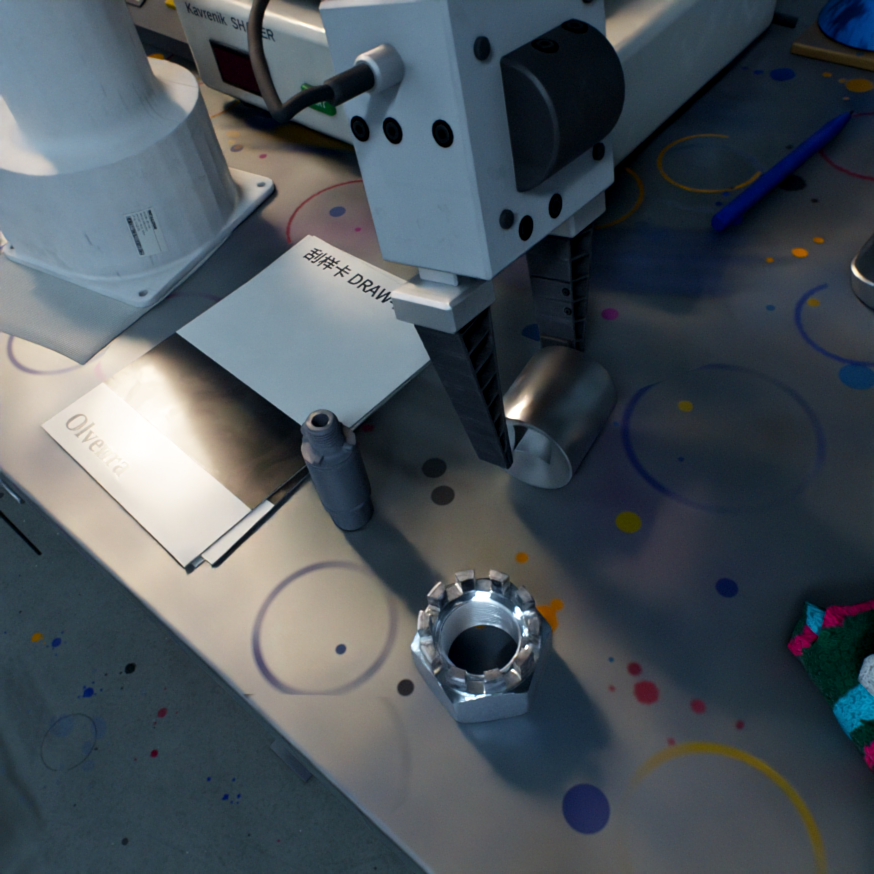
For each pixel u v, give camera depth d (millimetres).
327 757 296
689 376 387
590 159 288
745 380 381
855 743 270
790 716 286
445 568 338
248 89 551
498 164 250
